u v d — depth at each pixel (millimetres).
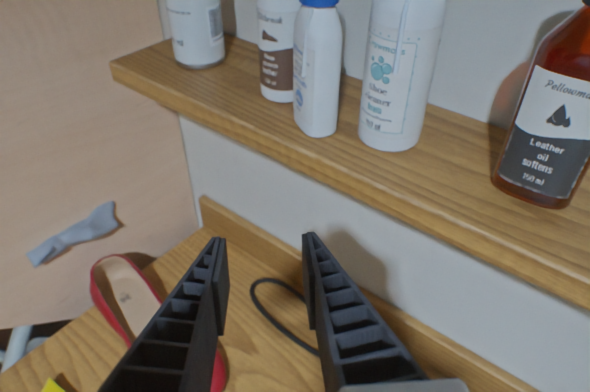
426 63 307
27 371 583
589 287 262
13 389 565
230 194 705
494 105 378
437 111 398
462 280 500
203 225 780
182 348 114
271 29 364
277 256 682
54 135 539
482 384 544
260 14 363
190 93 417
